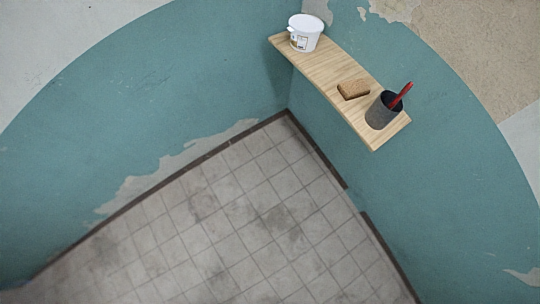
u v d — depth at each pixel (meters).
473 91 0.341
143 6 0.406
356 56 0.664
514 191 0.312
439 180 0.593
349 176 1.247
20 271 0.821
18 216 0.560
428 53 0.407
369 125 0.580
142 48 0.523
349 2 0.523
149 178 1.214
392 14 0.427
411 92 0.539
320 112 1.150
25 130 0.388
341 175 1.344
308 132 1.456
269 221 1.356
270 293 1.193
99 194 0.972
